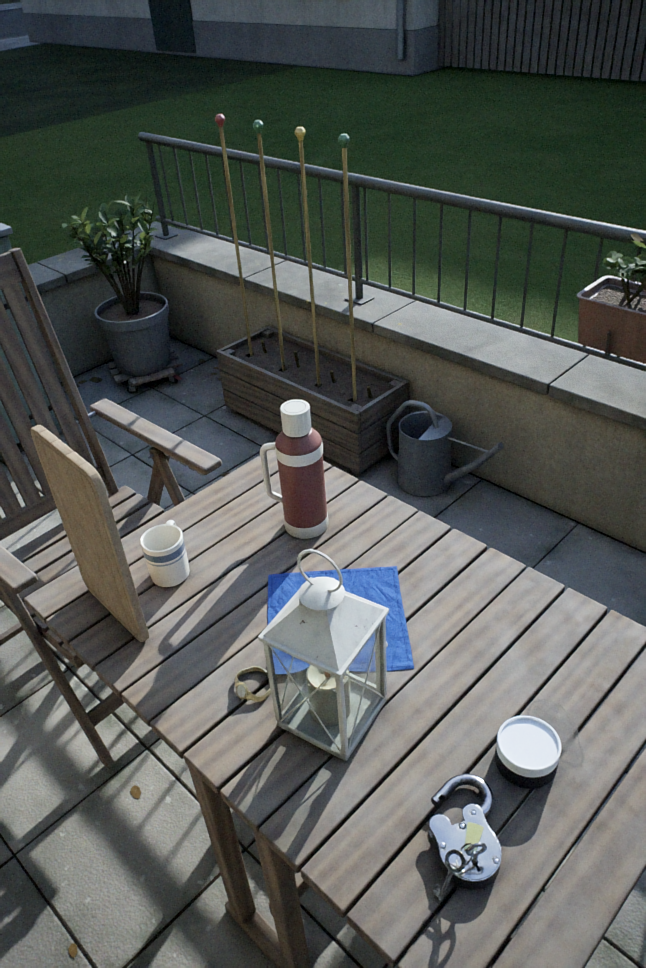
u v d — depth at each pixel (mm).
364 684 1109
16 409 1946
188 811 1852
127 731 2049
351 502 1629
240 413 3326
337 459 2918
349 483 1684
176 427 3268
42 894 1717
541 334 2478
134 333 3345
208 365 3705
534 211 2284
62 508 1323
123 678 1286
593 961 1537
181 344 3908
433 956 917
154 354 3455
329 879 997
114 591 1316
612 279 2169
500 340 2652
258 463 1768
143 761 1970
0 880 1745
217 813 1351
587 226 2179
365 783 1104
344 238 2907
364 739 1162
